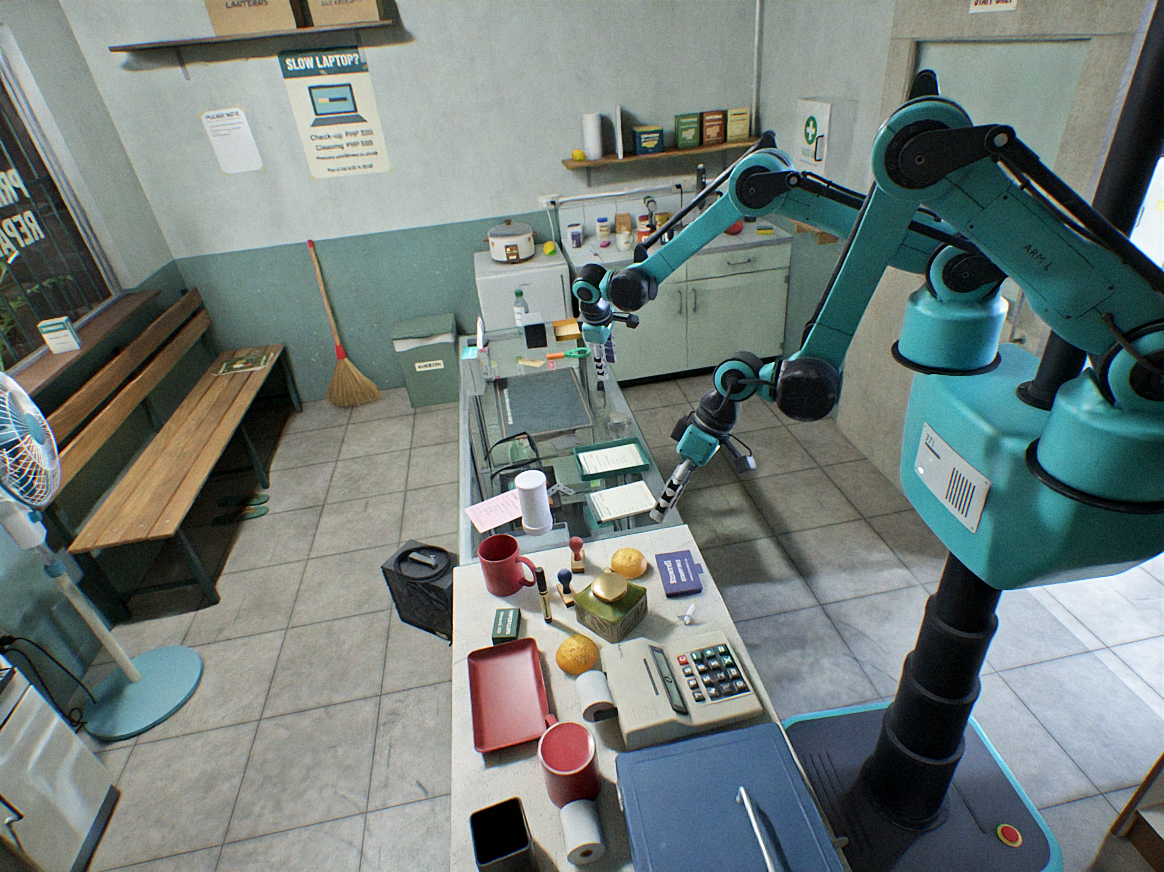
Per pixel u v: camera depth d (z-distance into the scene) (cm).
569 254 358.5
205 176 336.7
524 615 122.7
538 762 97.4
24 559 218.1
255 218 351.3
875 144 69.1
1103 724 187.9
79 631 237.5
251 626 250.2
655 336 369.6
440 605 241.6
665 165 375.1
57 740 173.4
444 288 389.8
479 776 96.4
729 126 356.7
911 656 134.8
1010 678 203.1
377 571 270.7
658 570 129.8
